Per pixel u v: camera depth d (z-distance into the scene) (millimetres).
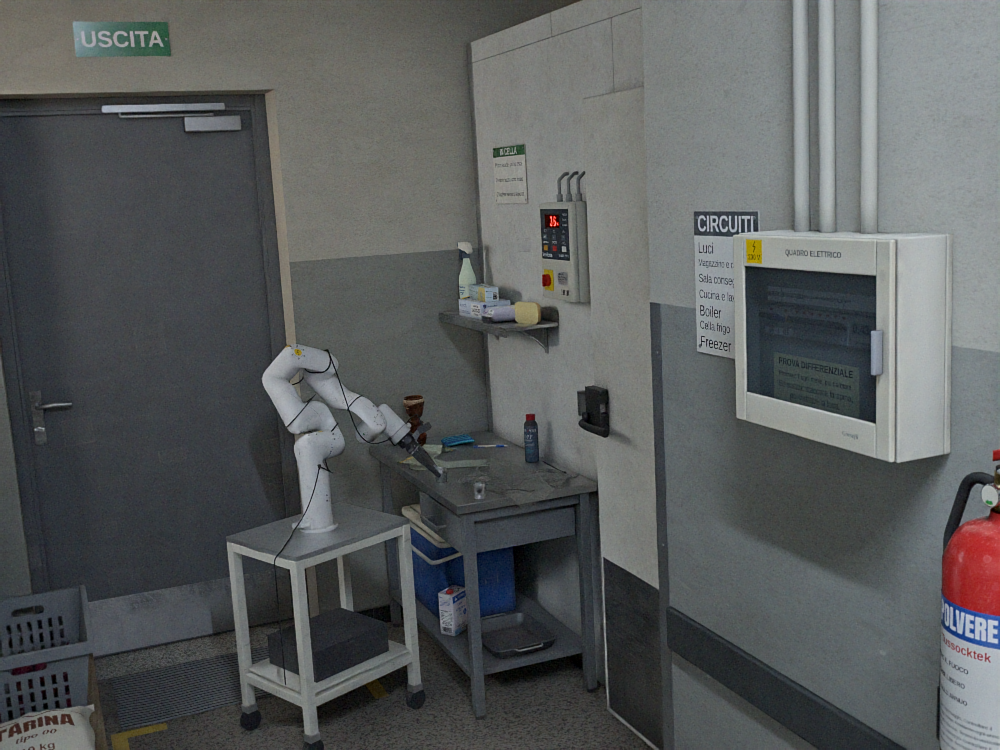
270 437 4558
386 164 4385
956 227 1488
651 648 3394
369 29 4290
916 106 1529
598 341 3486
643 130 3095
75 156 4136
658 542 2326
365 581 4583
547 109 3833
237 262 4414
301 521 3653
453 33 4420
